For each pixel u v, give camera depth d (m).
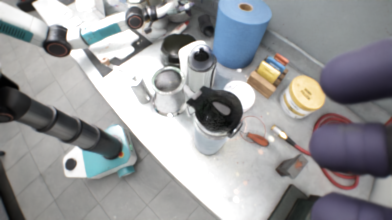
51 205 1.078
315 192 0.418
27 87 1.551
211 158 0.460
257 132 0.497
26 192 1.101
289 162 0.401
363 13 0.352
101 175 1.073
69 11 0.728
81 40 0.516
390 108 0.446
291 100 0.476
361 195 0.412
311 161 0.459
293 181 0.433
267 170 0.447
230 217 0.391
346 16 0.386
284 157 0.464
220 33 0.488
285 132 0.480
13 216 1.014
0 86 0.402
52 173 1.186
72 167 1.015
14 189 1.101
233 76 0.584
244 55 0.526
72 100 1.499
